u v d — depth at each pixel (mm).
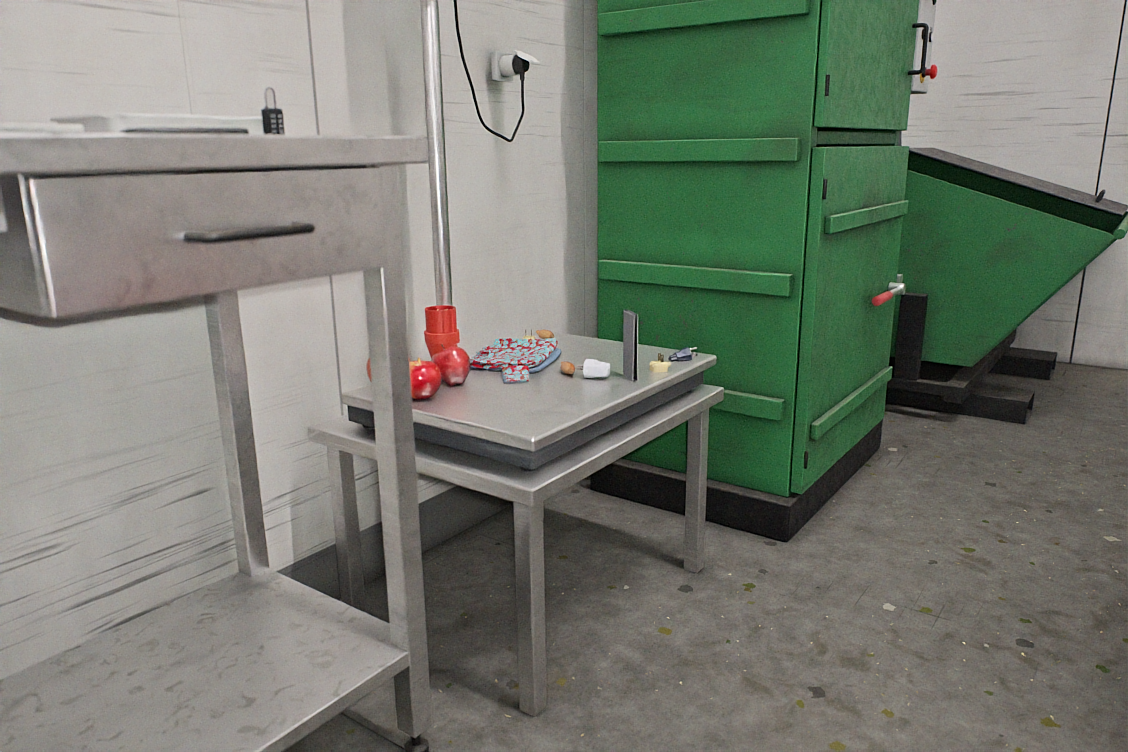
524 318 2173
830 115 1815
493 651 1588
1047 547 1969
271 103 1483
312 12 1524
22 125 802
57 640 1311
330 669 1208
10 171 704
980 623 1660
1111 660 1536
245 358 1515
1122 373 3450
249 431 1428
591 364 1570
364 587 1827
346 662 1224
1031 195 3488
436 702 1443
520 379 1570
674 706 1424
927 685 1471
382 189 1076
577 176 2275
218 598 1405
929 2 2341
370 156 1014
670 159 1980
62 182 748
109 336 1310
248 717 1107
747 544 2003
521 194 2090
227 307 1360
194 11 1346
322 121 1576
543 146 2134
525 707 1408
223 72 1401
